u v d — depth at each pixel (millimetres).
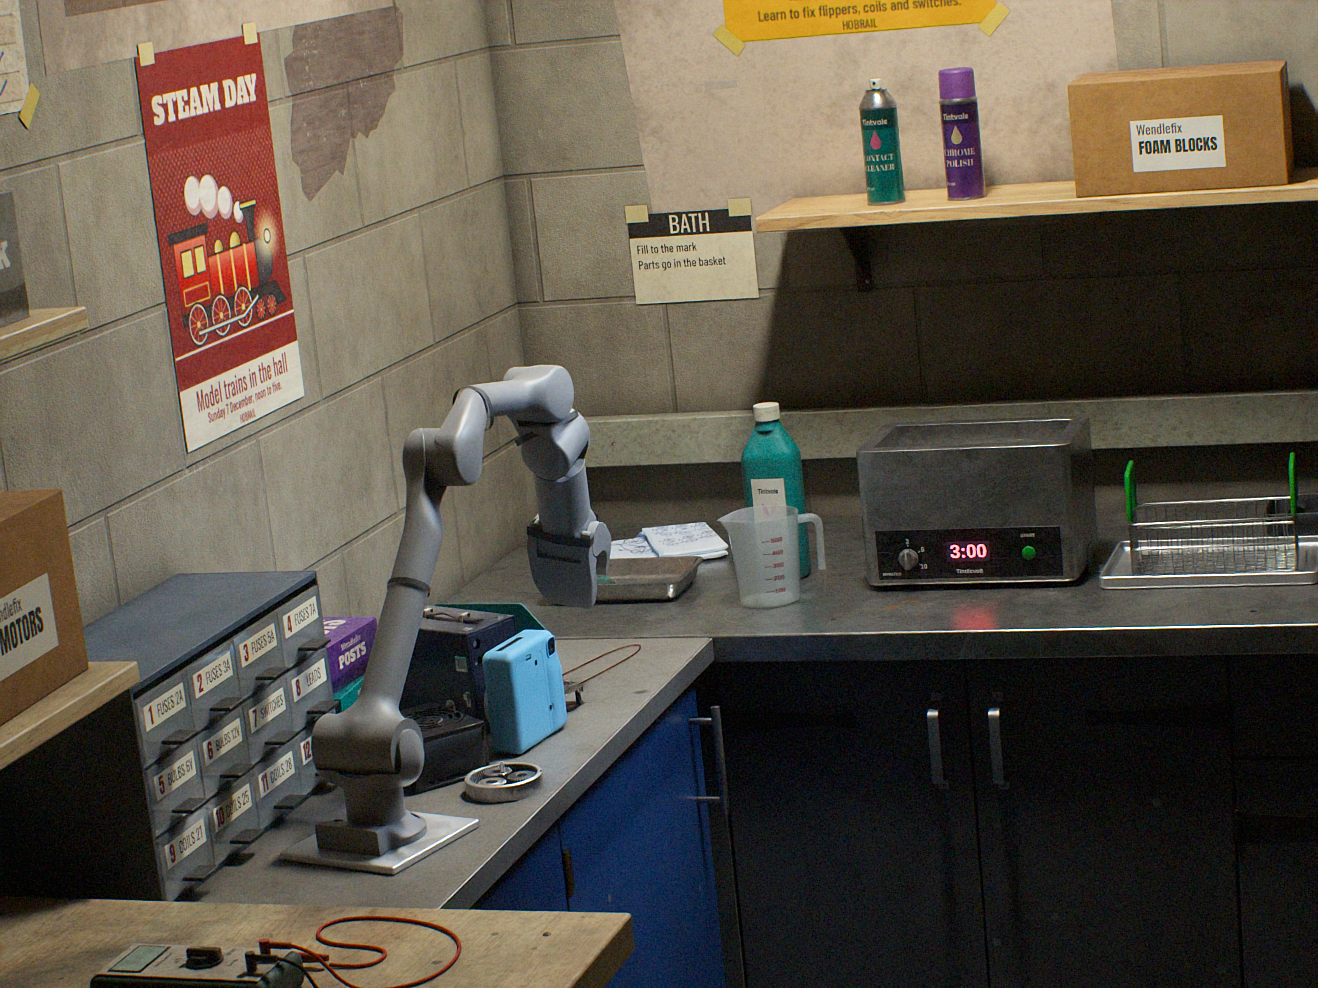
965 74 3977
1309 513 3921
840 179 4234
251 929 2724
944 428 3979
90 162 3177
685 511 4442
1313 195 3803
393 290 3986
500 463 4358
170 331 3352
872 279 4256
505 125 4381
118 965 2553
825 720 3779
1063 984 3765
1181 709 3620
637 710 3464
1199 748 3627
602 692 3552
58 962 2684
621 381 4423
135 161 3278
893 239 4231
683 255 4339
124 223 3250
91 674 2678
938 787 3754
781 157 4254
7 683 2543
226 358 3485
